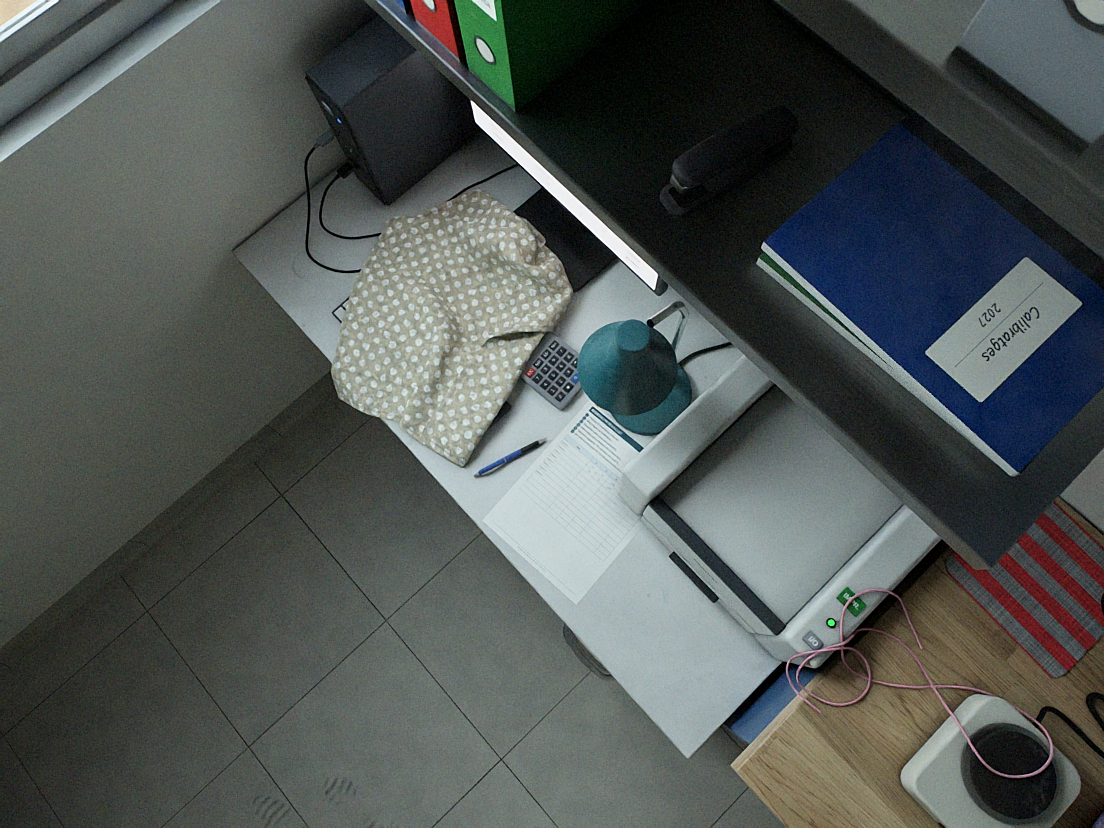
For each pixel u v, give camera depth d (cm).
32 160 101.1
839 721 99.8
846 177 72.8
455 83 83.1
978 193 71.8
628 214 75.8
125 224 119.6
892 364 68.6
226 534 200.8
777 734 99.7
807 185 75.8
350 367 132.7
